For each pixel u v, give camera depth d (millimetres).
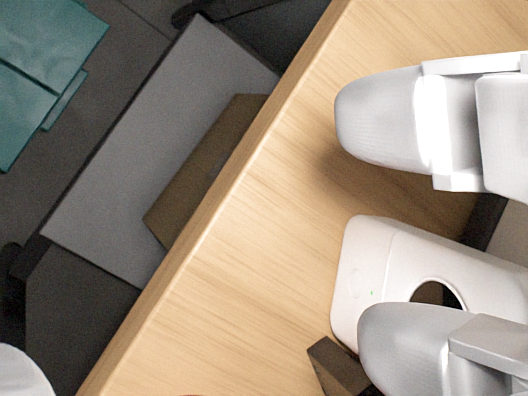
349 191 338
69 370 1108
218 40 1005
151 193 953
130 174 938
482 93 91
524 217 333
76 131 1114
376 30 346
